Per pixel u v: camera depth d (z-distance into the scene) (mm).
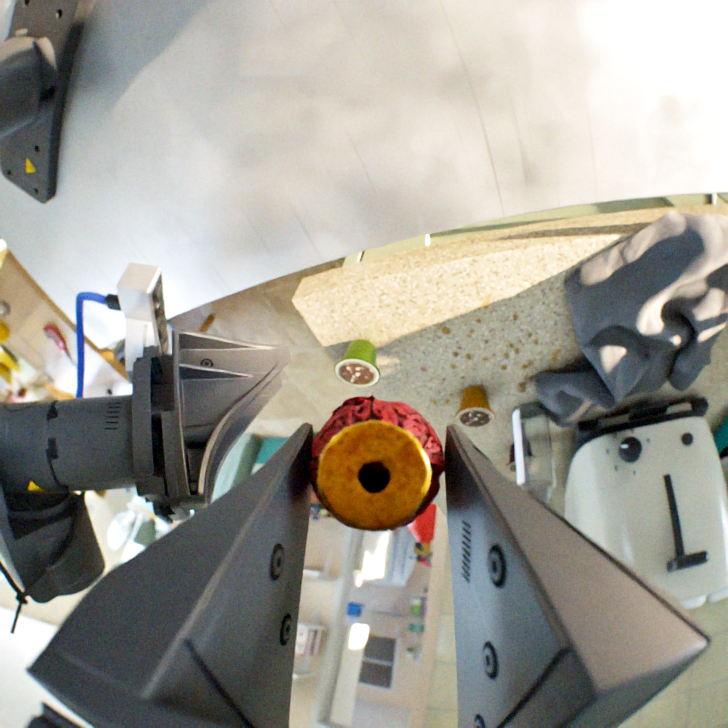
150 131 140
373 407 83
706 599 317
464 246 214
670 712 214
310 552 2253
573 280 193
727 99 69
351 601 3592
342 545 2209
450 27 93
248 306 1560
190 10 89
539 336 241
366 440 68
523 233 199
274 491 63
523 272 202
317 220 180
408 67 111
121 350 1595
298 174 159
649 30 65
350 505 65
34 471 120
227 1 87
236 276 220
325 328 273
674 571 160
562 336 236
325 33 102
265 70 116
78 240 206
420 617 3189
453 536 79
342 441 68
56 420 133
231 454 2595
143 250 210
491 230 302
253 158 154
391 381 314
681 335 182
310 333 1642
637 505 221
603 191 133
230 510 55
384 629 3221
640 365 210
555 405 268
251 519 54
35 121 109
